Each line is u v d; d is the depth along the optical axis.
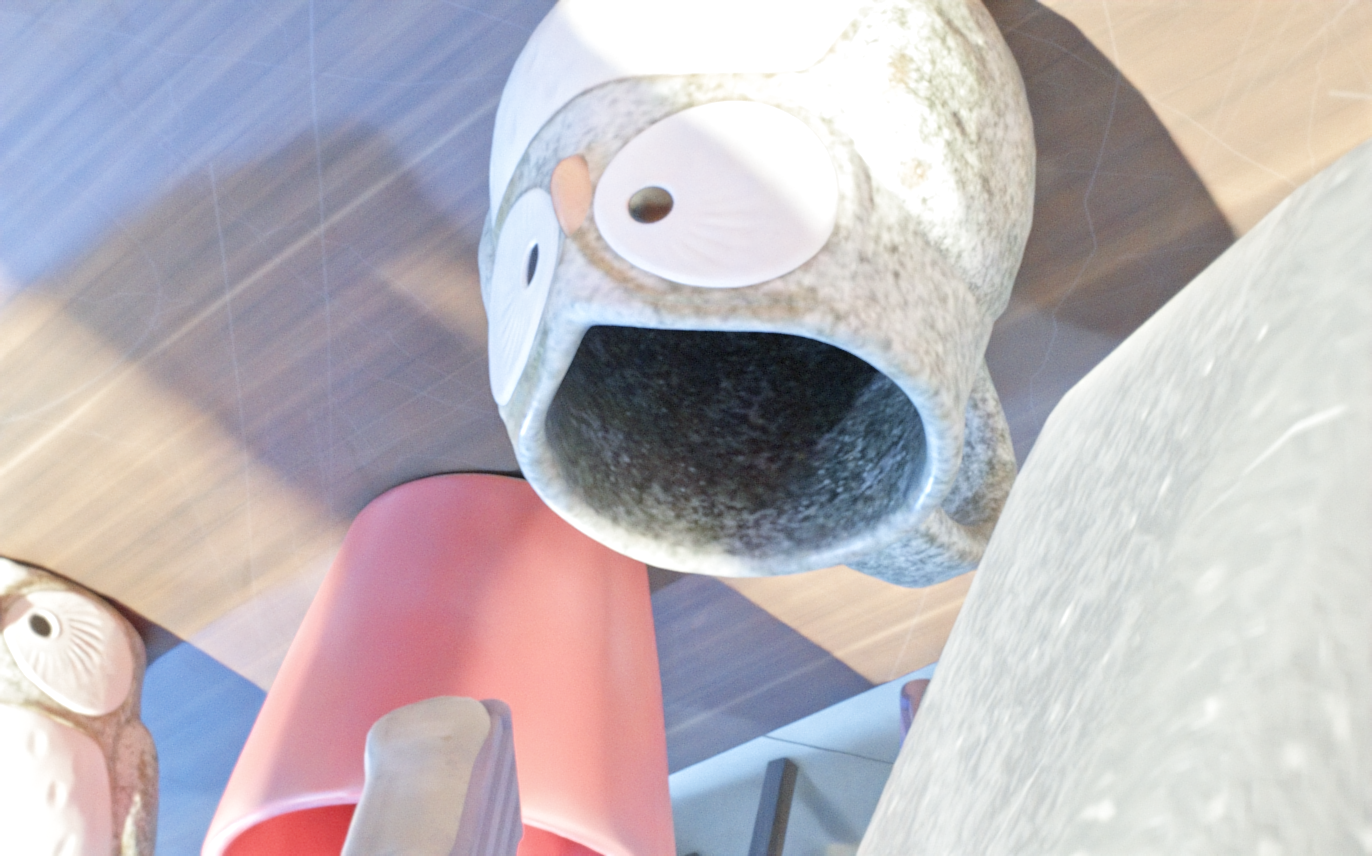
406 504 0.496
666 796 0.477
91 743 0.526
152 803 0.538
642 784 0.462
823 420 0.390
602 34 0.343
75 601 0.546
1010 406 0.467
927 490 0.344
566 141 0.338
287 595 0.551
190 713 0.605
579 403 0.373
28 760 0.508
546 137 0.344
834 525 0.364
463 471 0.501
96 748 0.527
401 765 0.186
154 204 0.434
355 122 0.411
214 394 0.484
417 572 0.474
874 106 0.328
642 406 0.390
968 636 0.053
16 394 0.490
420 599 0.467
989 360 0.455
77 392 0.487
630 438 0.379
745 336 0.412
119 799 0.528
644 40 0.338
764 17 0.335
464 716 0.191
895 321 0.319
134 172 0.427
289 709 0.459
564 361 0.324
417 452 0.496
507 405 0.339
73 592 0.548
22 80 0.409
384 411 0.485
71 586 0.551
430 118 0.409
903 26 0.335
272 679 0.586
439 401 0.480
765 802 2.683
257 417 0.490
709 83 0.331
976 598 0.055
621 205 0.321
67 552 0.542
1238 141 0.398
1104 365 0.053
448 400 0.480
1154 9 0.374
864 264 0.318
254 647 0.573
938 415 0.327
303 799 0.434
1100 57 0.384
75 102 0.412
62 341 0.473
